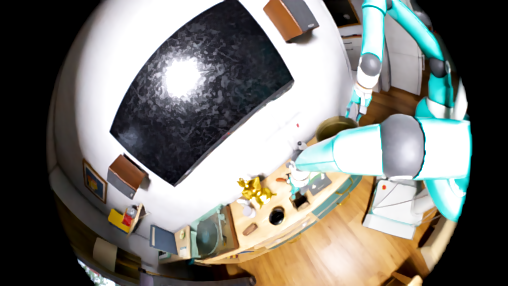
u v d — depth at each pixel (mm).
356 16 639
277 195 735
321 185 591
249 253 807
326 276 496
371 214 551
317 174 649
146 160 473
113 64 205
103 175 391
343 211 833
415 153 51
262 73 492
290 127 713
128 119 347
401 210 346
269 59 467
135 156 435
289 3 245
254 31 379
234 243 587
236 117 556
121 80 282
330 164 183
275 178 836
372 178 810
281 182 784
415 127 53
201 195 802
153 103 381
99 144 318
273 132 750
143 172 555
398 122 74
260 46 424
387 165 89
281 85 548
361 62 198
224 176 787
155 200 681
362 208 724
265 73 496
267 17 396
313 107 761
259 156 803
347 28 972
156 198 676
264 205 738
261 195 728
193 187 745
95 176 334
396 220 343
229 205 909
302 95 690
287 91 648
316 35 505
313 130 860
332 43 553
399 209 364
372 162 109
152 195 652
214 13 281
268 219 652
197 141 543
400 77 765
